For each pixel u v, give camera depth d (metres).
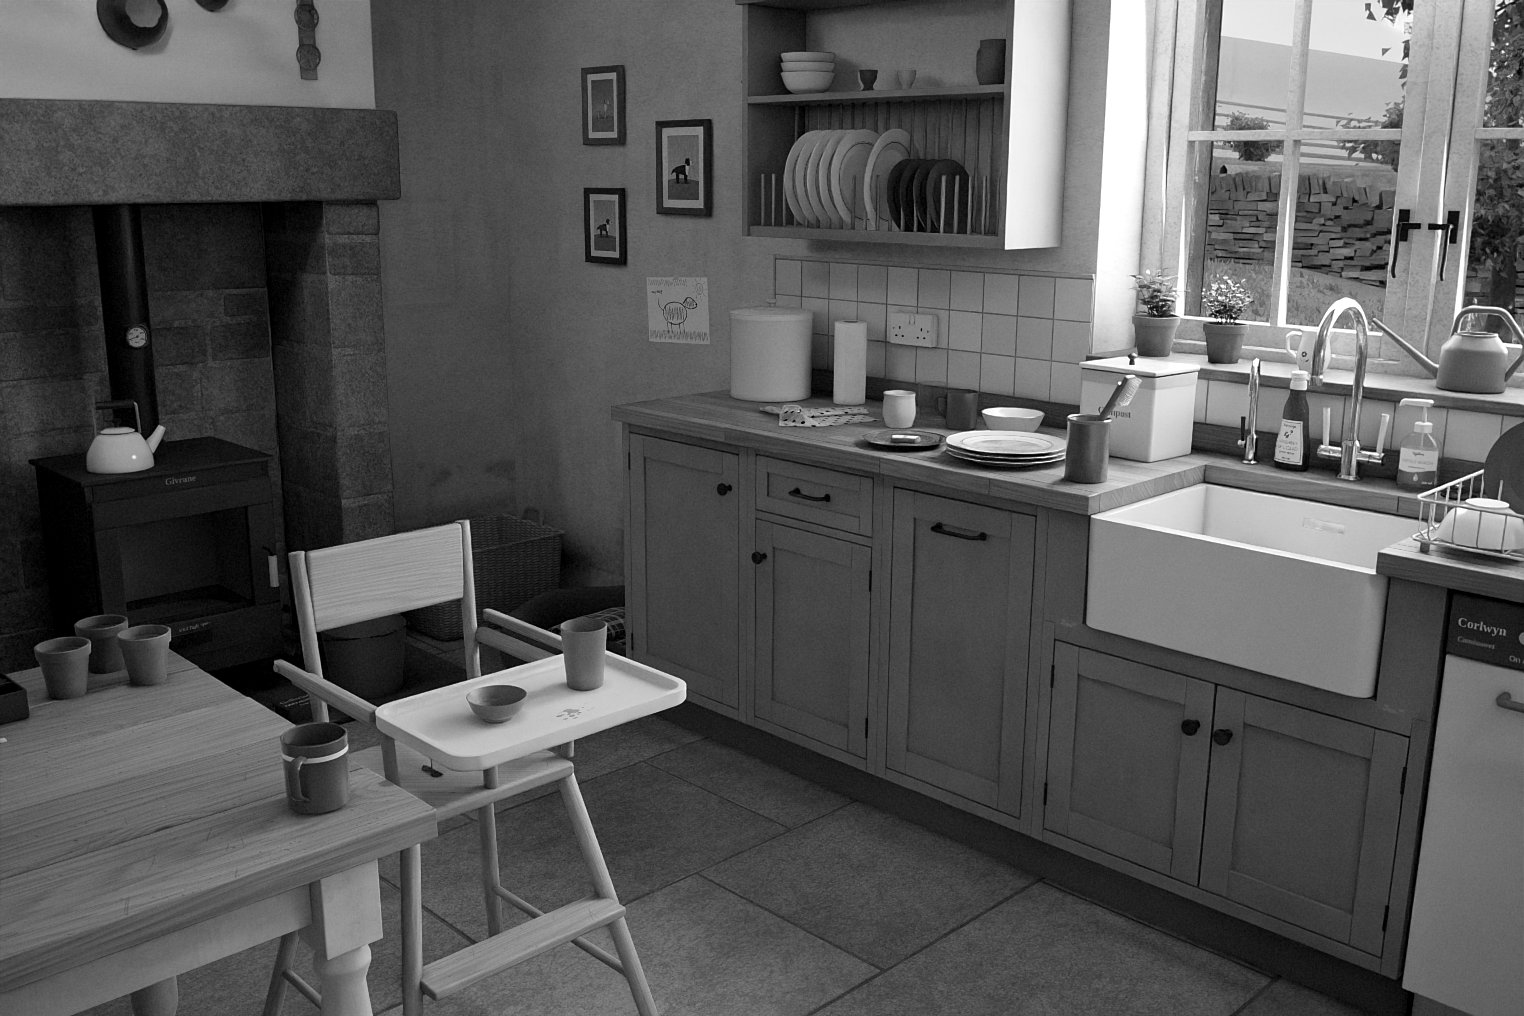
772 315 3.844
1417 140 3.025
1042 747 3.004
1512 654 2.274
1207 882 2.762
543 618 4.527
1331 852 2.570
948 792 3.219
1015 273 3.569
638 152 4.553
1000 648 3.053
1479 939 2.388
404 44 4.731
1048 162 3.366
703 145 4.292
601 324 4.831
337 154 4.155
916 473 3.097
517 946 2.270
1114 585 2.783
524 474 5.317
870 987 2.705
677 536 3.784
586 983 2.713
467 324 5.094
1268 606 2.552
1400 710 2.428
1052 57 3.307
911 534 3.176
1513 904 2.338
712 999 2.663
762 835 3.331
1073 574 2.877
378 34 4.659
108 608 3.770
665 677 2.239
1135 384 2.815
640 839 3.307
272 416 4.595
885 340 3.918
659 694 2.162
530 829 3.354
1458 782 2.374
